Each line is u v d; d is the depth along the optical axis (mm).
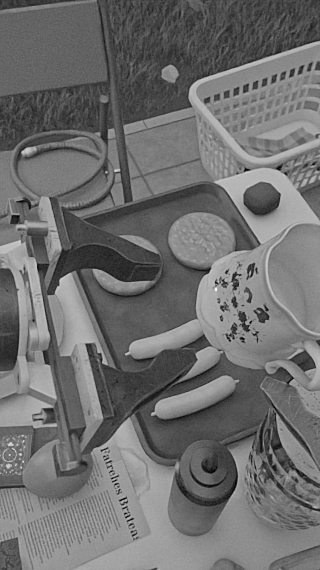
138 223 824
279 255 383
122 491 616
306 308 392
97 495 613
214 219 810
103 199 1210
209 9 2387
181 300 752
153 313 740
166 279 770
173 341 692
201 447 467
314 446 300
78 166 1263
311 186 1831
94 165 1266
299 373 340
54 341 299
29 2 2411
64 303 749
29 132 1964
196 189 850
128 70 2144
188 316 739
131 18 2360
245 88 2121
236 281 347
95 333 725
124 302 749
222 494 455
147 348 686
